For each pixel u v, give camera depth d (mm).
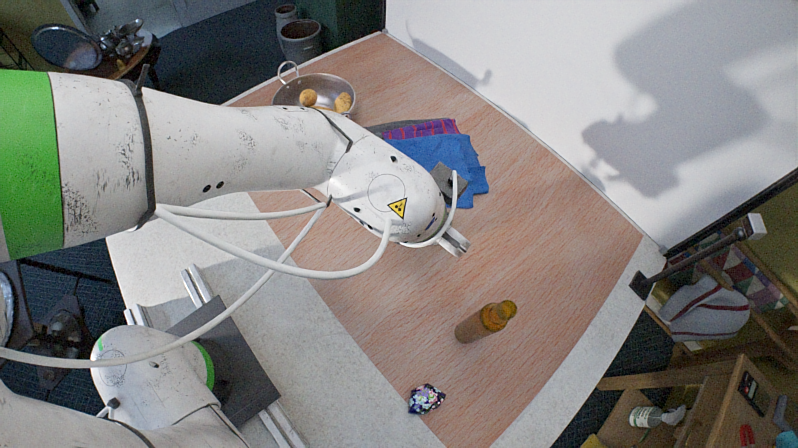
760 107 389
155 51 1759
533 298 671
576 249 733
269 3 3116
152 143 188
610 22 563
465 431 531
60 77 145
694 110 506
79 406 1141
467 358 608
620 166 737
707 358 1036
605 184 807
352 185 369
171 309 646
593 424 1171
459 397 567
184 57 2606
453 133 911
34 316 1351
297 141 328
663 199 667
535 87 837
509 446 513
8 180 111
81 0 3298
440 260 722
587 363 590
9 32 1744
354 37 2392
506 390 570
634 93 607
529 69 818
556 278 695
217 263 710
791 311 718
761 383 556
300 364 602
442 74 1071
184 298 662
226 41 2714
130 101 179
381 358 610
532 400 558
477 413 549
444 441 522
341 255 726
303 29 2332
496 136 923
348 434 532
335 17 2141
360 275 702
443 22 964
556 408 546
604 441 965
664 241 715
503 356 607
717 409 574
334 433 533
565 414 537
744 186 474
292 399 564
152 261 705
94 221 164
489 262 718
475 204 799
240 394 525
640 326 1405
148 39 1750
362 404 564
